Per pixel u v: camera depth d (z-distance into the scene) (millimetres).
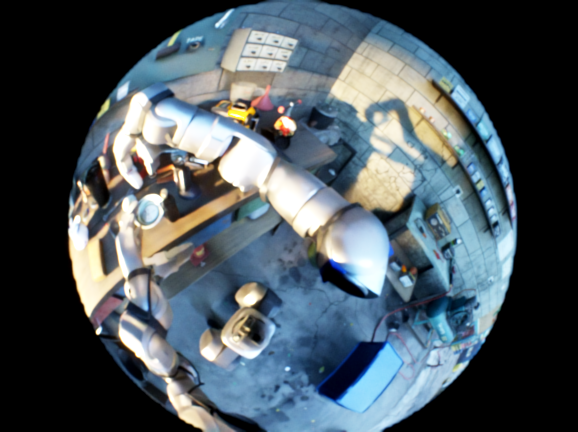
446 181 972
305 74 905
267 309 475
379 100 1035
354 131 1361
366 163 1453
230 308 1037
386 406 802
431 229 1076
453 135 733
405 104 903
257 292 502
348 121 1340
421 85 686
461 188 879
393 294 1576
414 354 1269
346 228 167
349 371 898
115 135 348
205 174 462
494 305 576
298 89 1026
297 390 850
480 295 878
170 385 100
